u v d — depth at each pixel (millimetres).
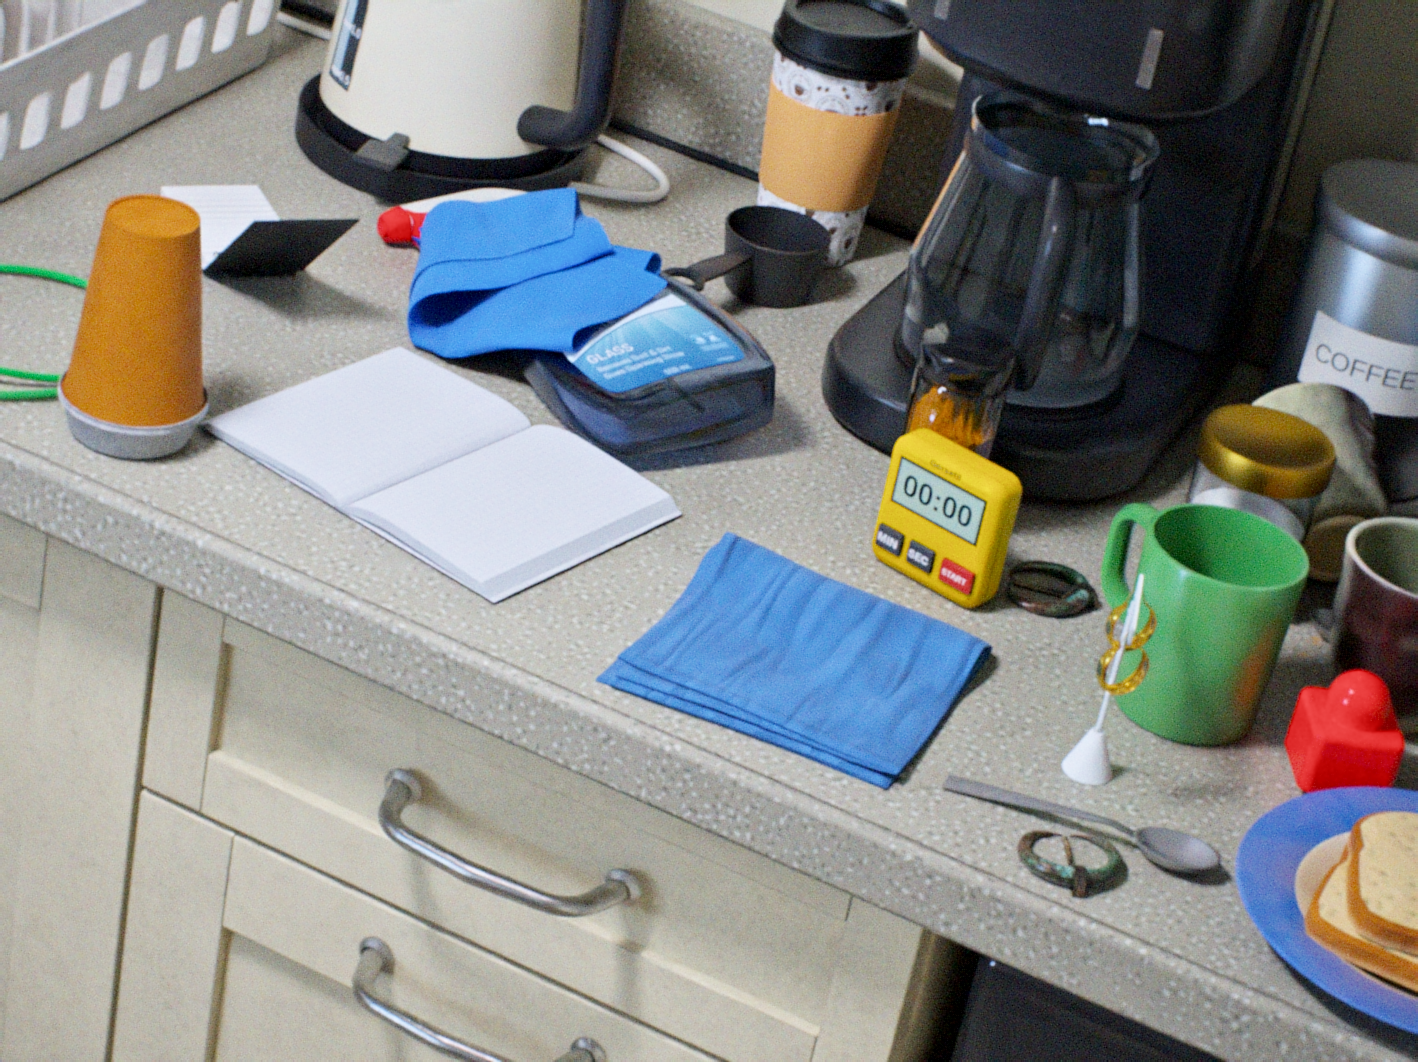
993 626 1793
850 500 1880
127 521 1748
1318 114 2054
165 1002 1922
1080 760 1680
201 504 1758
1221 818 1675
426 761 1777
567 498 1807
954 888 1603
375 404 1861
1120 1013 1588
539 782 1738
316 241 1926
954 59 1819
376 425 1840
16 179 2004
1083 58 1772
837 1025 1711
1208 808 1681
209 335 1912
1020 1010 1681
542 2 2068
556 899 1712
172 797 1858
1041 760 1692
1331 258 1936
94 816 1891
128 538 1752
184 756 1842
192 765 1842
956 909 1607
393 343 1942
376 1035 1868
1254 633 1692
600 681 1682
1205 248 1987
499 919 1785
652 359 1877
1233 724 1724
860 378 1922
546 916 1770
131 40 2049
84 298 1765
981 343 1818
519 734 1685
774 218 2092
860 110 2059
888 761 1654
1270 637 1700
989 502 1767
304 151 2127
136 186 2054
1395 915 1563
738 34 2187
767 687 1690
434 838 1795
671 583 1773
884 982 1688
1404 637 1723
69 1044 1971
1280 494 1788
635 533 1804
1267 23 1807
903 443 1792
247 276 1980
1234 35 1777
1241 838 1663
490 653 1687
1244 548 1749
